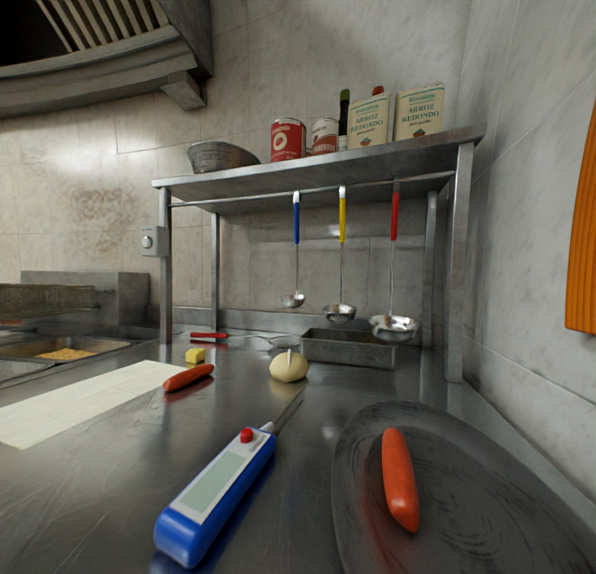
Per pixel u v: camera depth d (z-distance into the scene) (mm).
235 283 991
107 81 1044
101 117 1193
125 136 1154
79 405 389
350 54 821
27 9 1256
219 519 193
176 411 363
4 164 1414
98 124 1201
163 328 727
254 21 927
